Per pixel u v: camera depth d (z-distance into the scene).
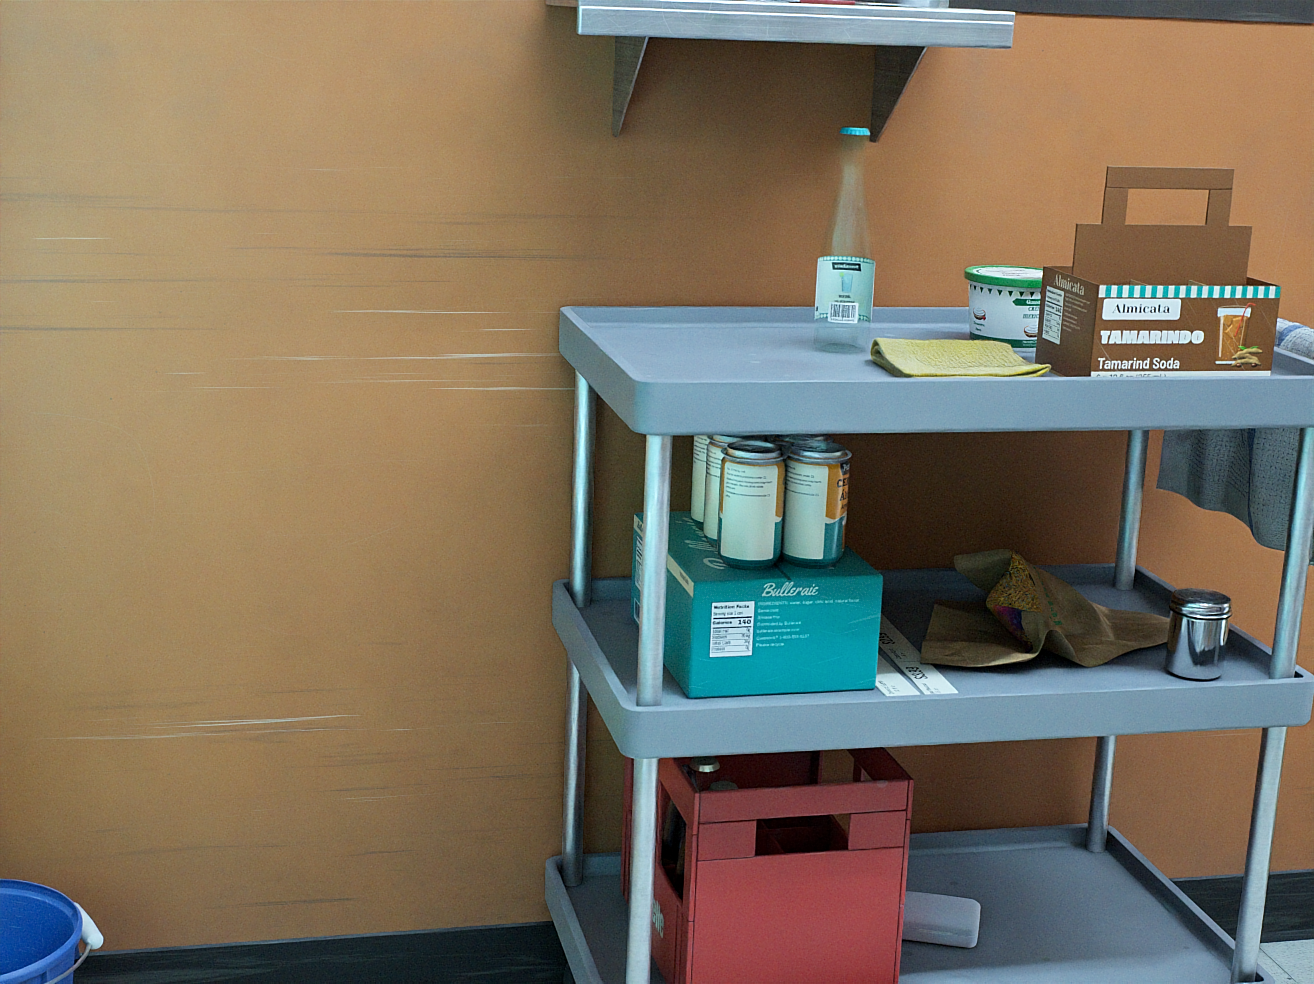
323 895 2.295
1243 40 2.271
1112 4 2.222
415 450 2.180
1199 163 2.299
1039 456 2.352
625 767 2.237
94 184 2.031
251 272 2.089
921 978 2.121
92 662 2.161
